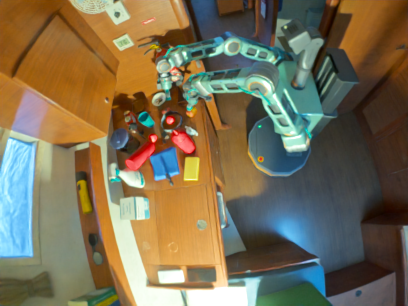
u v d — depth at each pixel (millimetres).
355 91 1165
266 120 1474
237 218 1502
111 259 509
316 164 1486
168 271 756
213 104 1362
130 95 1132
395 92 908
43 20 353
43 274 356
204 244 783
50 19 381
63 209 575
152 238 845
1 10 205
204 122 976
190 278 730
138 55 828
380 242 902
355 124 1497
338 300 755
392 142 1040
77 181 651
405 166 911
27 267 340
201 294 775
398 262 677
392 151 1051
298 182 1477
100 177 665
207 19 2588
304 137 616
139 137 1073
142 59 860
